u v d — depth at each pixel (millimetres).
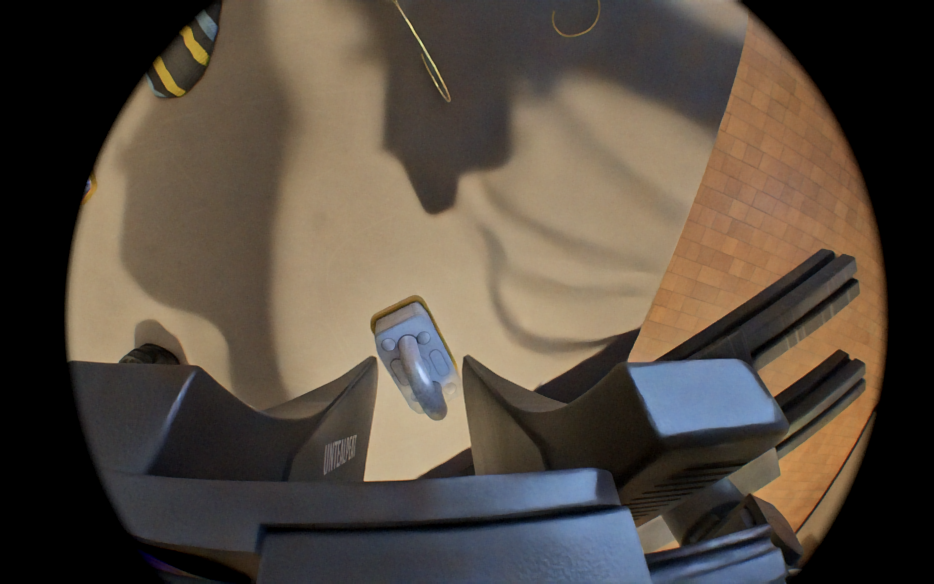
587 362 311
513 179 257
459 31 222
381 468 336
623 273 286
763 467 312
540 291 287
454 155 249
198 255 259
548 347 304
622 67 234
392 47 222
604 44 229
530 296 288
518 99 239
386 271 273
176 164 235
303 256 265
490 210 263
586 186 261
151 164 233
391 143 243
